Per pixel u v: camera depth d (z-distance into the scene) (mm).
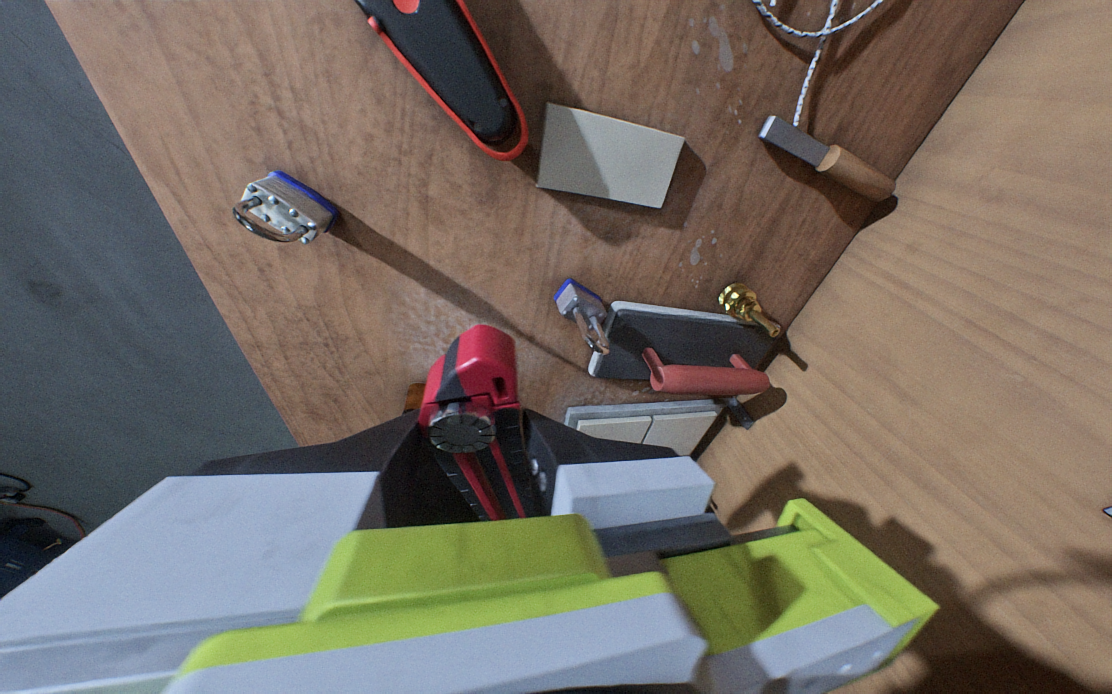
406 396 325
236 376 1157
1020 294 213
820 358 360
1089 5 182
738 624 53
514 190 235
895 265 289
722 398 478
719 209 275
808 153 246
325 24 158
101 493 1428
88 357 987
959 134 244
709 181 257
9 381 981
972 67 231
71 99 615
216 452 1398
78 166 686
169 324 976
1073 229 191
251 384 1195
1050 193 200
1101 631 175
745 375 333
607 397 421
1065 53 192
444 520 241
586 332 243
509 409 107
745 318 315
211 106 169
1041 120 203
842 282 337
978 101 232
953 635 239
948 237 252
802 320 383
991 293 228
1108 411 178
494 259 267
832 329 347
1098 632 176
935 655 248
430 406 99
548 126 204
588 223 263
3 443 1134
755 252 313
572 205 250
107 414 1147
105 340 963
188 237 208
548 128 205
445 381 94
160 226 801
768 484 423
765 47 202
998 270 224
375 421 367
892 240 291
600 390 408
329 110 182
